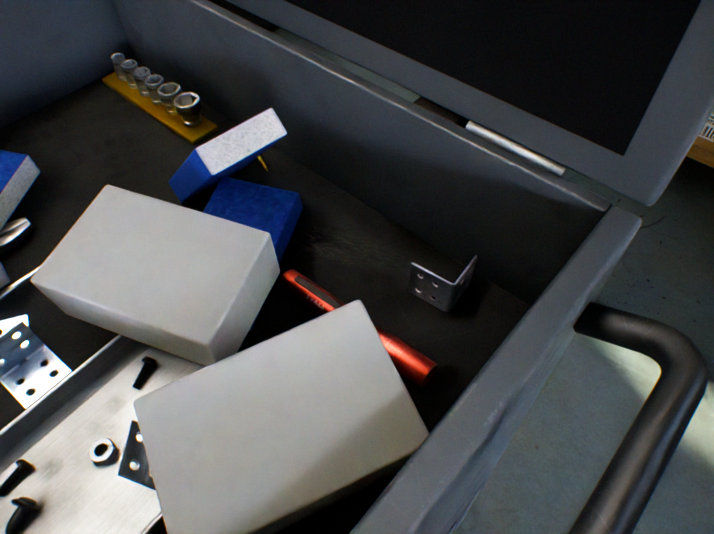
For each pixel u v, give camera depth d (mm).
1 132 621
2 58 590
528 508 1127
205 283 382
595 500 277
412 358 420
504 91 378
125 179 573
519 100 374
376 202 539
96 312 393
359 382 315
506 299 479
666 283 1464
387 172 497
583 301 325
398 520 250
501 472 1171
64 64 644
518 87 369
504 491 1147
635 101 322
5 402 425
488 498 1139
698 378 312
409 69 425
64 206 551
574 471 1171
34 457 387
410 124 438
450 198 461
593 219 375
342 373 318
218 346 374
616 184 364
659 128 324
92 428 399
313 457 297
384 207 535
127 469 349
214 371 324
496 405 283
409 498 256
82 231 412
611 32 308
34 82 629
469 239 478
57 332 462
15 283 475
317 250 514
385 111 449
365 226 531
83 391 413
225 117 639
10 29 582
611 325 360
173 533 286
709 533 1096
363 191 542
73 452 389
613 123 339
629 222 358
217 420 310
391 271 498
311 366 321
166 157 594
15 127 626
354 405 309
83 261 397
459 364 441
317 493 289
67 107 648
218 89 610
